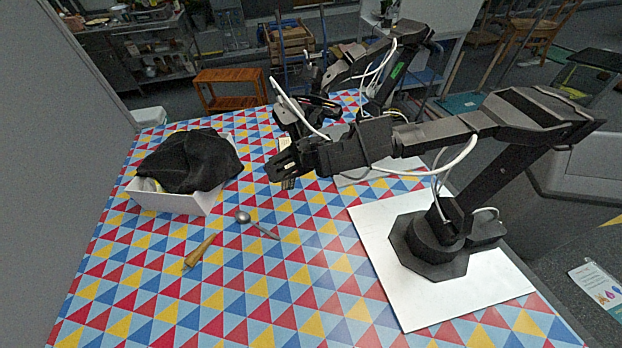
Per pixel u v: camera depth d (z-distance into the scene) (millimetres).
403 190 786
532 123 287
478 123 312
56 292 602
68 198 697
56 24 797
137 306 595
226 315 566
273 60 2904
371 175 826
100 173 847
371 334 519
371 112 812
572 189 970
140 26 2647
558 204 1035
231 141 901
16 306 513
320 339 519
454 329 514
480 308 526
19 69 639
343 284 595
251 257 663
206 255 677
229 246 691
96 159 843
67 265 647
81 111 825
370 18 2665
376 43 651
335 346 509
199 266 656
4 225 525
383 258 620
